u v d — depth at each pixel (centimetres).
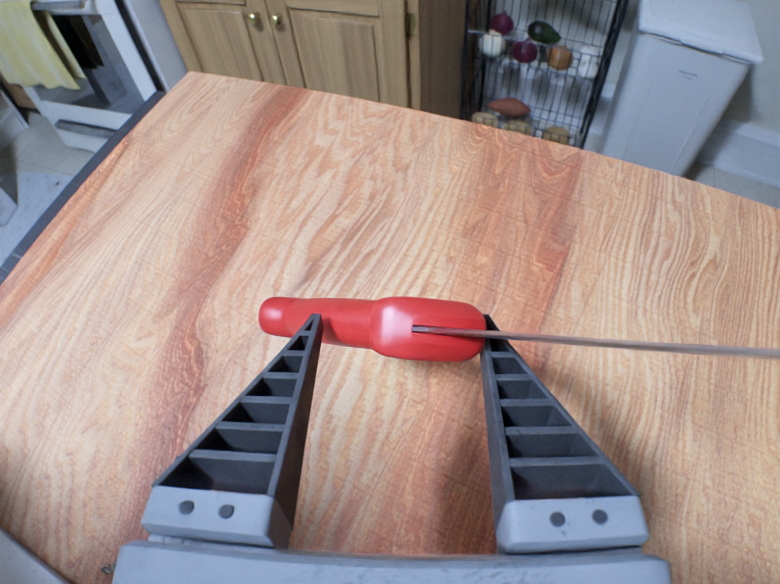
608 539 12.0
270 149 56.3
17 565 31.9
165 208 52.4
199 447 14.9
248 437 15.7
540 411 16.1
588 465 13.9
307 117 59.1
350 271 46.4
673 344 11.3
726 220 47.4
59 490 36.2
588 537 12.0
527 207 49.4
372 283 45.6
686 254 45.4
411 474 36.3
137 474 37.0
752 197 146.8
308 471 36.8
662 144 123.7
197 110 61.7
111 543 34.0
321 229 49.3
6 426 39.4
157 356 42.7
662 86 109.3
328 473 36.6
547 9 136.0
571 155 53.2
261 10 104.2
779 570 29.8
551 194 50.2
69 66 123.8
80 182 56.5
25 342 44.2
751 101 131.2
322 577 11.1
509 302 43.7
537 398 16.8
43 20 110.6
